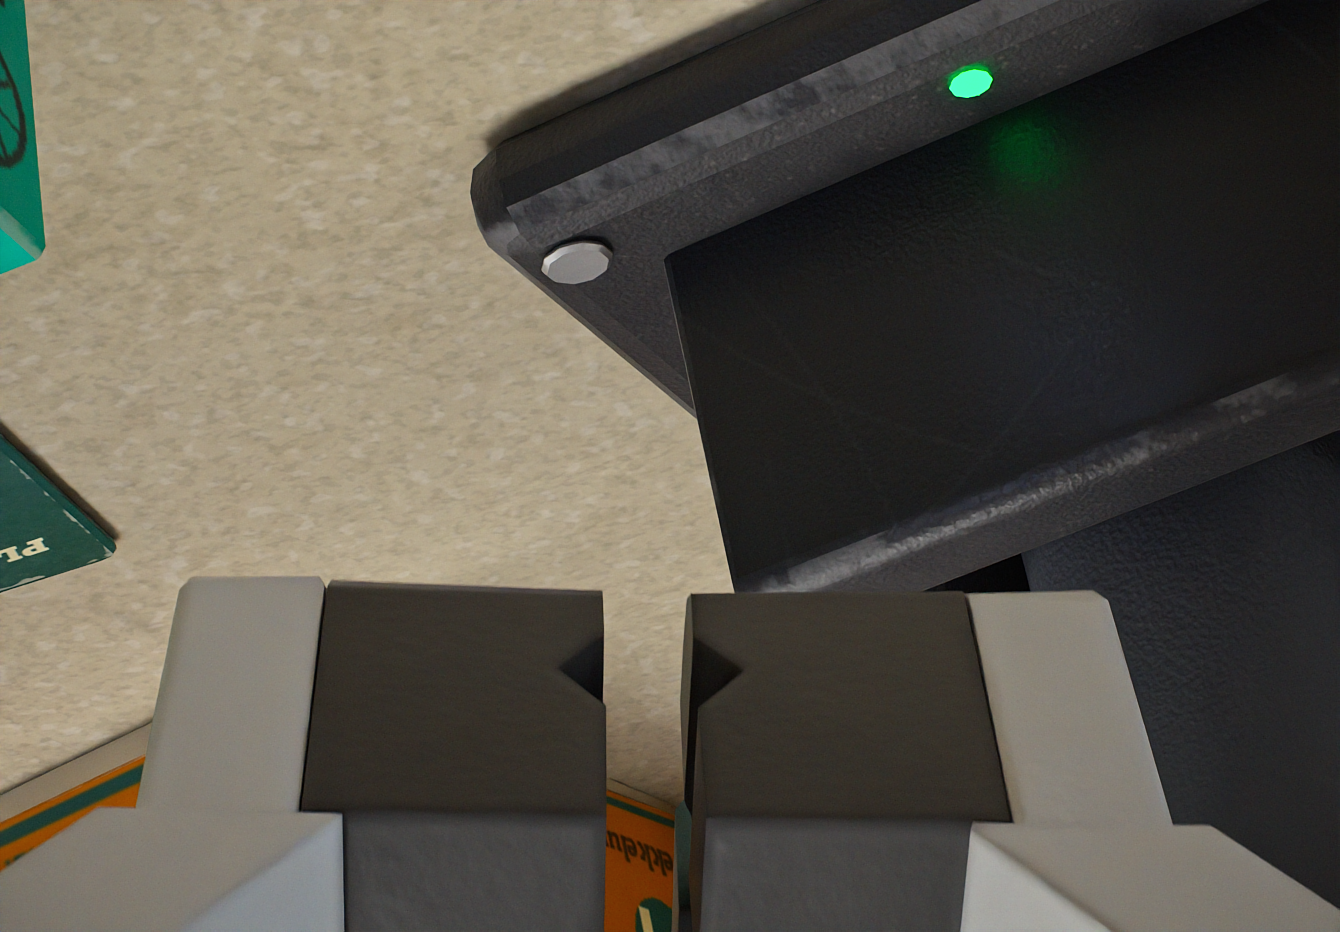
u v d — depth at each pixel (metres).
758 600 0.115
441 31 0.309
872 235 0.317
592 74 0.319
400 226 0.336
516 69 0.316
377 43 0.308
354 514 0.387
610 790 0.465
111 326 0.342
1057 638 0.113
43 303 0.336
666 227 0.322
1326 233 0.295
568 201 0.318
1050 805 0.104
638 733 0.456
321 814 0.102
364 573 0.400
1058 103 0.313
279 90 0.312
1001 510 0.302
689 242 0.325
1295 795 0.300
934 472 0.305
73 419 0.357
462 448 0.378
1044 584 0.323
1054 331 0.304
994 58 0.307
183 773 0.104
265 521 0.384
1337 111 0.299
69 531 0.374
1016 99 0.314
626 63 0.318
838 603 0.115
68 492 0.370
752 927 0.105
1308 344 0.292
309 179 0.326
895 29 0.306
